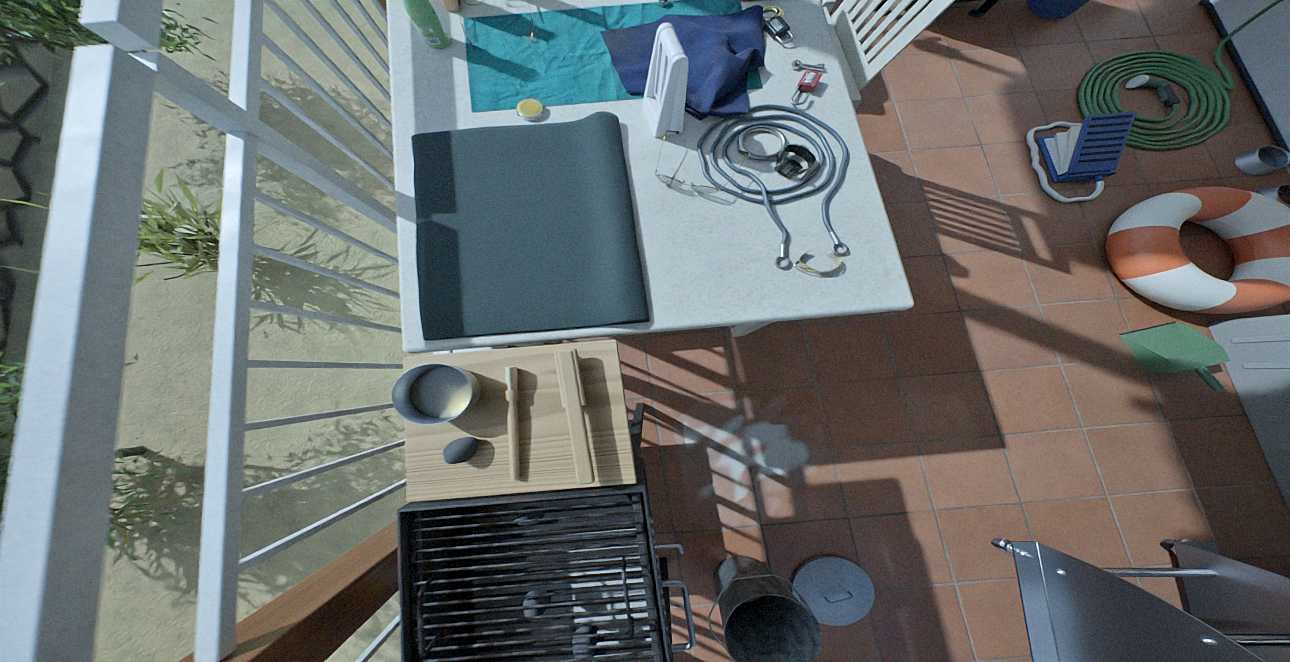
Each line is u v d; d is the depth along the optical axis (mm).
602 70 633
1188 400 1220
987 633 1103
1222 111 1411
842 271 565
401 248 578
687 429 1213
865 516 1164
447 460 421
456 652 499
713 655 1098
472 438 438
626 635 501
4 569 284
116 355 340
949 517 1162
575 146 599
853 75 954
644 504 449
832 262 568
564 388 432
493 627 548
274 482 483
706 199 589
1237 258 1278
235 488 430
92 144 350
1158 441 1198
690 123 614
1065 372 1240
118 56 373
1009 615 1111
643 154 604
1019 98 1432
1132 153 1386
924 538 1151
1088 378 1236
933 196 1361
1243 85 1434
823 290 560
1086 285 1294
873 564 1139
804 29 646
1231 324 1212
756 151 603
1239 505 1161
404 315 559
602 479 442
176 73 426
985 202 1355
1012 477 1182
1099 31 1485
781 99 621
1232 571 949
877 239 574
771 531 1159
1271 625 892
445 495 440
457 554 521
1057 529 1153
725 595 981
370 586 569
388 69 914
